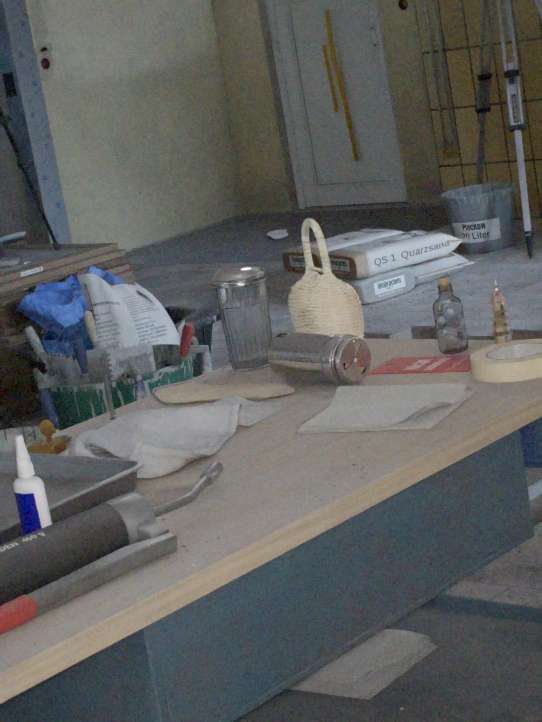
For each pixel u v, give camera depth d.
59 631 1.536
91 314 5.356
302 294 2.467
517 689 2.261
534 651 2.372
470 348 2.355
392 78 9.871
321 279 2.480
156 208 10.315
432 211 9.614
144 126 10.229
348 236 7.714
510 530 2.017
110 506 1.695
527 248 7.690
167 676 1.611
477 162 8.685
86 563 1.658
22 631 1.552
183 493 1.899
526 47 8.551
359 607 1.816
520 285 7.138
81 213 9.881
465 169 8.989
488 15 8.648
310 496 1.808
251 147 10.724
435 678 2.340
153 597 1.589
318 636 1.768
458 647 2.431
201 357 5.060
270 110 10.540
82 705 1.681
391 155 10.100
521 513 2.033
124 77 10.104
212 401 2.297
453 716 2.214
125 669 1.621
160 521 1.810
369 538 1.826
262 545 1.696
